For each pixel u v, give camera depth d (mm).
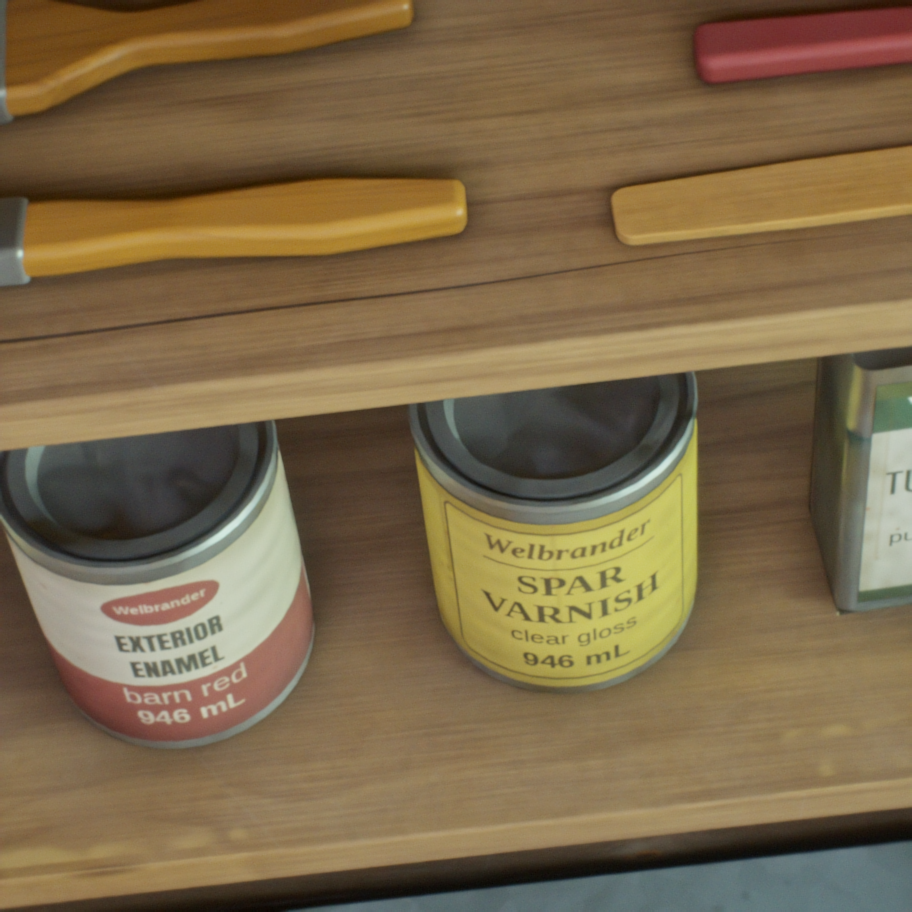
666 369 701
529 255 713
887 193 711
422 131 753
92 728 943
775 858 1384
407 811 905
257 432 874
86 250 714
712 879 1379
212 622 875
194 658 886
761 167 723
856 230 708
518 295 703
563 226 720
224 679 903
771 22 754
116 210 720
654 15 779
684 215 713
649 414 871
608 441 864
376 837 899
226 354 698
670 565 898
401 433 1028
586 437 867
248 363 695
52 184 752
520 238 718
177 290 717
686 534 900
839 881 1371
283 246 714
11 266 714
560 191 730
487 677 942
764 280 698
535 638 903
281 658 923
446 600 930
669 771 906
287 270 718
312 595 976
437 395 703
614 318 694
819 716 916
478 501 850
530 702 932
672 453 850
